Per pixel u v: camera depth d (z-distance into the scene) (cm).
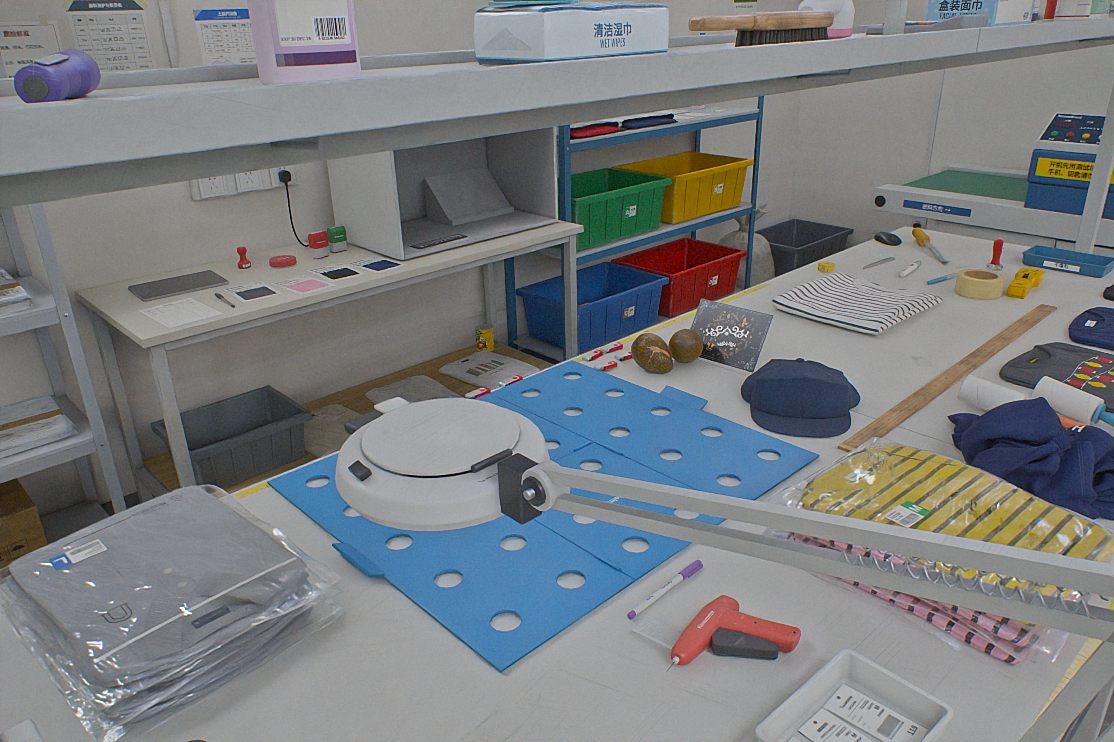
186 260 270.4
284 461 268.5
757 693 92.0
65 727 89.7
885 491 113.8
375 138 70.1
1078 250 239.8
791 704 85.7
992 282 208.2
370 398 311.9
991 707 89.5
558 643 99.9
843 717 88.0
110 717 89.5
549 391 163.6
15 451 219.6
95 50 236.0
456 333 358.8
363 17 289.0
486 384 320.9
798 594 107.2
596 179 387.7
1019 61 403.3
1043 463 121.6
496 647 98.4
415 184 311.4
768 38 99.6
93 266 251.6
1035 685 92.2
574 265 316.4
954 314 200.8
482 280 360.5
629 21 82.5
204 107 49.3
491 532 120.0
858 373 170.3
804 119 493.9
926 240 254.7
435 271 271.8
